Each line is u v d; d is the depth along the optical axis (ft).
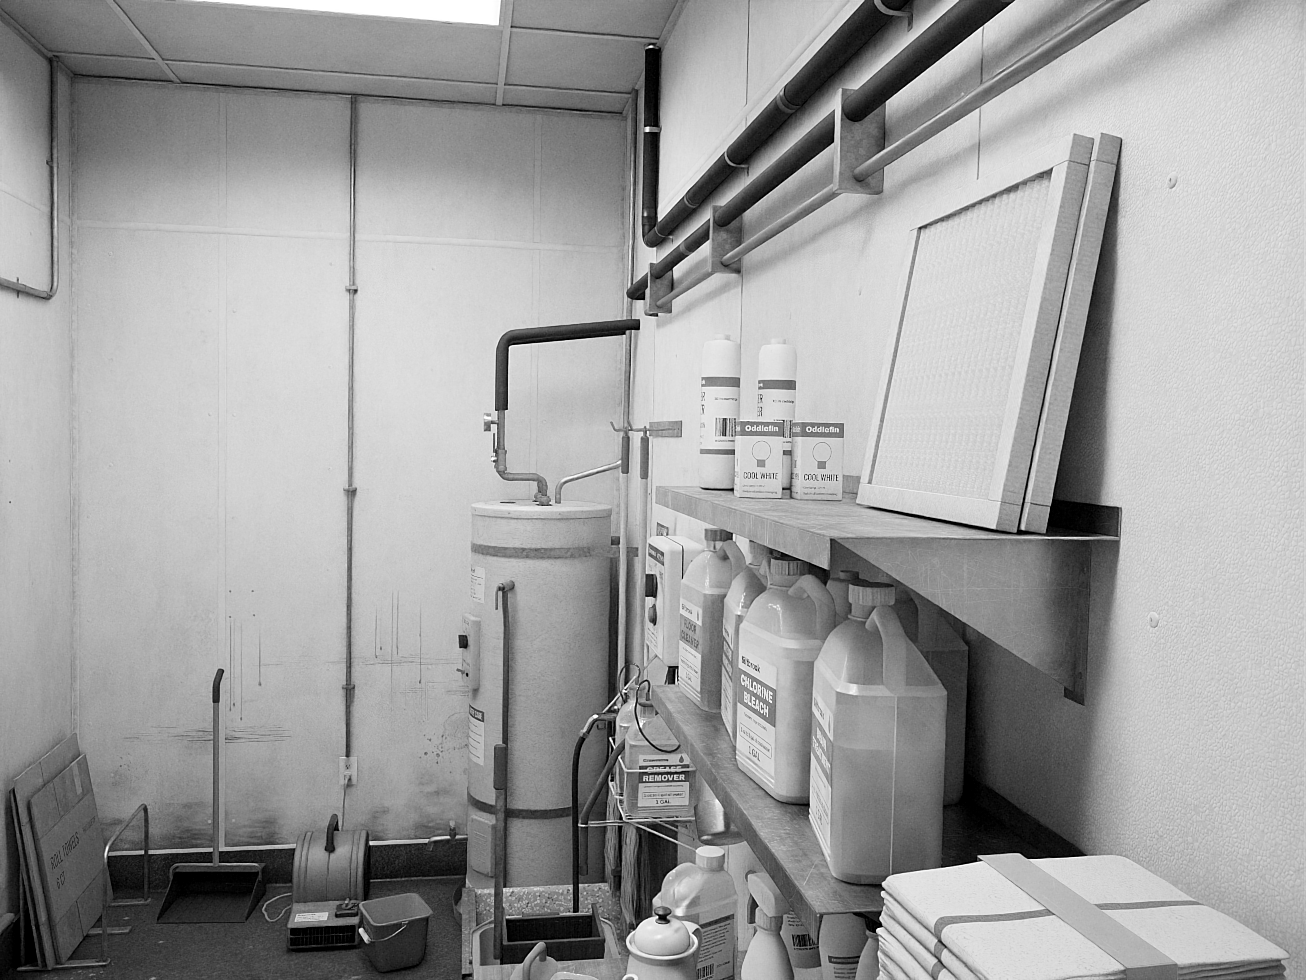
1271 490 2.912
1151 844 3.398
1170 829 3.308
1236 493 3.044
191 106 14.062
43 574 13.128
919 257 4.778
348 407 14.511
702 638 5.930
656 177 12.379
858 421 5.982
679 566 9.549
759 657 4.673
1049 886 2.973
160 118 14.007
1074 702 3.836
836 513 4.427
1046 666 3.802
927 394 4.398
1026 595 3.776
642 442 11.047
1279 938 2.863
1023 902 2.886
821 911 3.474
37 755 13.015
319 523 14.582
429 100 14.547
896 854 3.657
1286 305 2.867
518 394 14.933
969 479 3.898
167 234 14.090
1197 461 3.208
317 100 14.313
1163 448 3.365
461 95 14.297
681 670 6.324
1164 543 3.354
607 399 15.138
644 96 12.336
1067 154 3.607
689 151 10.670
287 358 14.410
